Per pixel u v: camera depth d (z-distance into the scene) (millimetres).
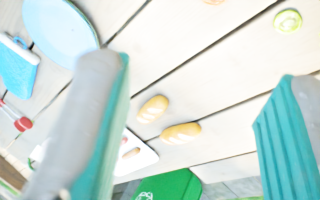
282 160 67
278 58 530
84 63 69
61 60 788
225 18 522
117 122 69
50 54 788
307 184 57
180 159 906
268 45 521
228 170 1360
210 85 645
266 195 74
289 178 64
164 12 569
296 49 504
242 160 1265
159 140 885
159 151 928
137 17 606
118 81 67
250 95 616
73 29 696
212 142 779
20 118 1183
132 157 1025
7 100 1170
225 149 776
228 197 2401
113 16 632
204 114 718
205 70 623
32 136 1317
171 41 610
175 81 684
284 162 66
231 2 498
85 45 716
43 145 1151
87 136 57
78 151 54
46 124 1164
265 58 541
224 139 750
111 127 62
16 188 4269
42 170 53
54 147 56
